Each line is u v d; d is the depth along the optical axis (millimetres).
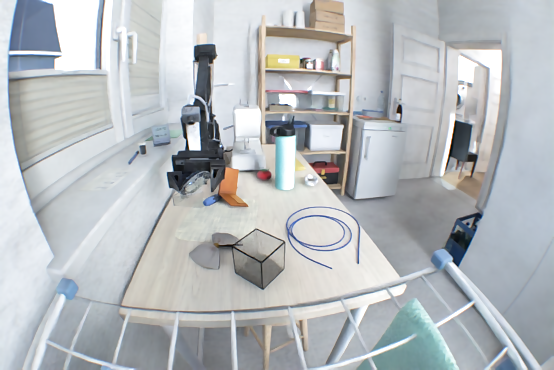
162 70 1049
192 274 435
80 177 456
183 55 1121
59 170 350
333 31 1751
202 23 1333
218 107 2262
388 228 1826
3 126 110
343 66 2278
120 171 502
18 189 142
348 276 438
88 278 267
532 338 363
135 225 491
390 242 1643
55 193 349
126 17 560
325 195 793
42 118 286
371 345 861
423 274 227
